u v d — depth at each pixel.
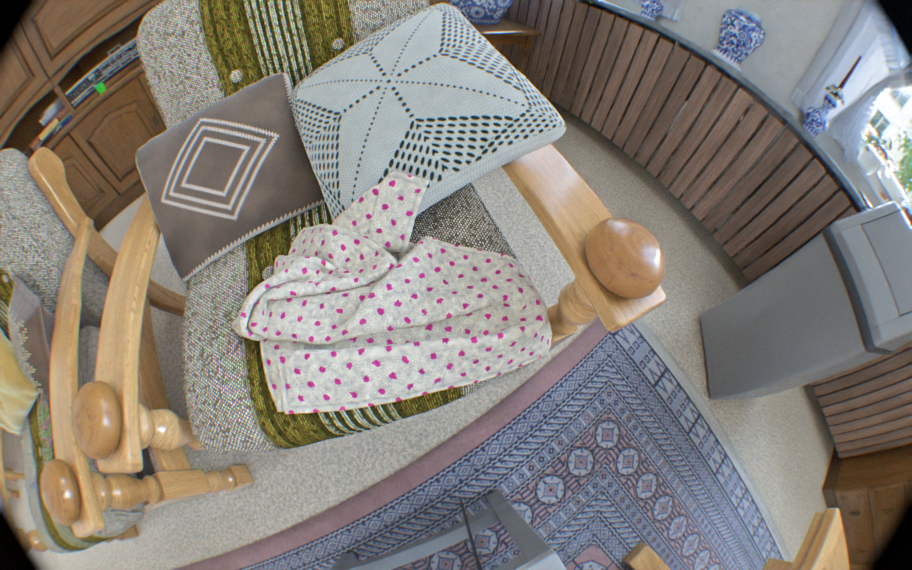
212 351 0.316
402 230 0.373
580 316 0.388
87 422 0.125
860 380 0.355
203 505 0.484
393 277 0.350
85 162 0.638
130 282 0.264
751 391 0.551
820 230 0.531
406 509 0.573
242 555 0.430
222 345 0.323
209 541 0.428
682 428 0.672
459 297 0.361
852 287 0.244
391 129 0.336
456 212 0.451
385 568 0.399
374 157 0.343
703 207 0.963
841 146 0.356
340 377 0.304
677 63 0.715
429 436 0.677
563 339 0.510
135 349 0.235
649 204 1.149
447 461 0.641
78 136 0.522
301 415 0.303
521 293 0.365
